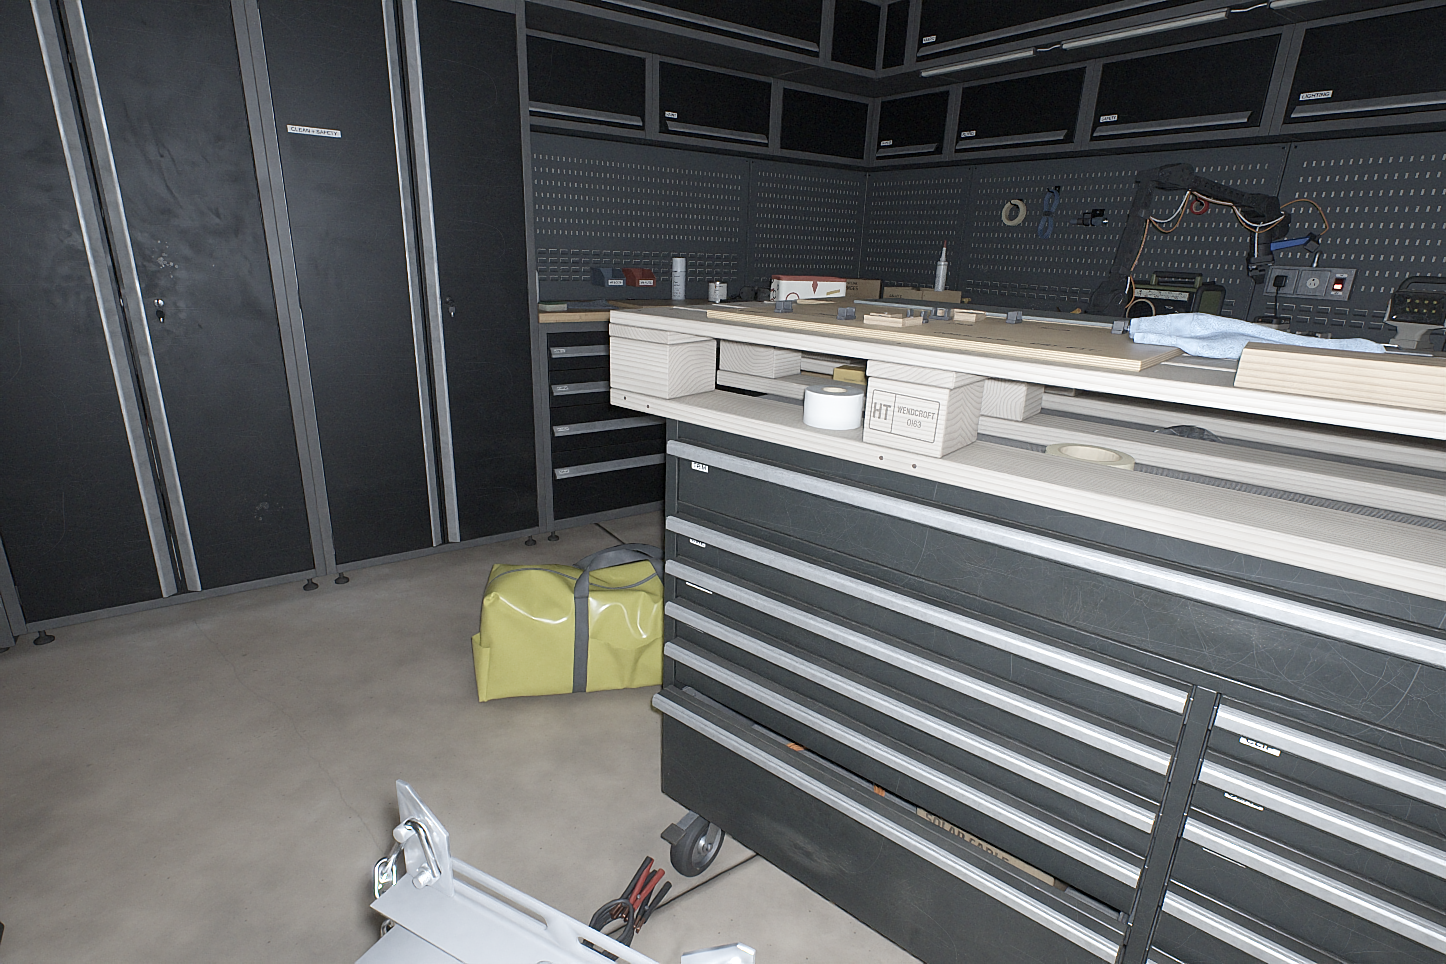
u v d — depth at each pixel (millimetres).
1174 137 2699
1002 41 2846
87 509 2162
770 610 1156
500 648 1975
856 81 3454
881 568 1048
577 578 2109
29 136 1887
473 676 2145
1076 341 957
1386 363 659
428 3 2303
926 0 3094
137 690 2021
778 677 1221
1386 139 2377
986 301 3663
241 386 2296
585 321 2877
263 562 2468
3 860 1475
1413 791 695
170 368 2183
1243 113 2507
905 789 1107
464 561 2890
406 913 541
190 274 2149
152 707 1953
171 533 2298
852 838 1156
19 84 1853
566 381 2913
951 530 933
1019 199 3437
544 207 3188
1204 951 881
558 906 1421
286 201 2234
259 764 1763
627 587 2139
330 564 2591
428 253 2483
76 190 1943
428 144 2409
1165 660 837
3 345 1965
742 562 1215
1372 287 2519
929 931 1100
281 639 2296
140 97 1986
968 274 3725
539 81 2855
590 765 1803
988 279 3636
